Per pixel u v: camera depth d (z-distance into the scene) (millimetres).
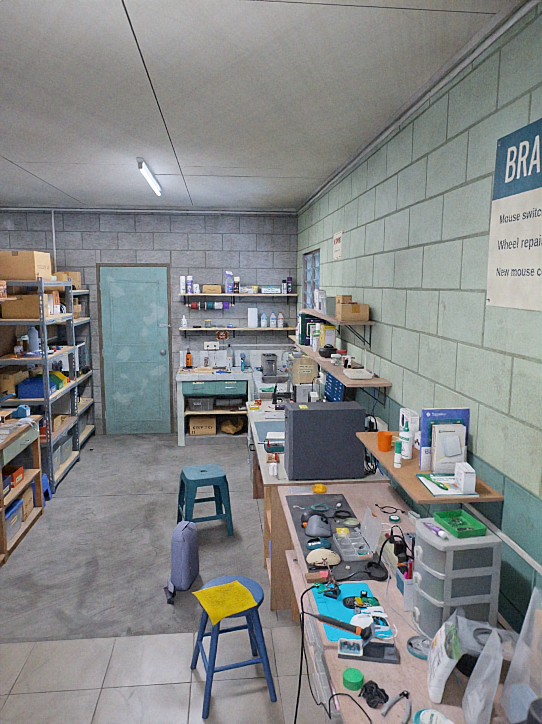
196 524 4055
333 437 2894
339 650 1549
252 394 5579
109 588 3202
